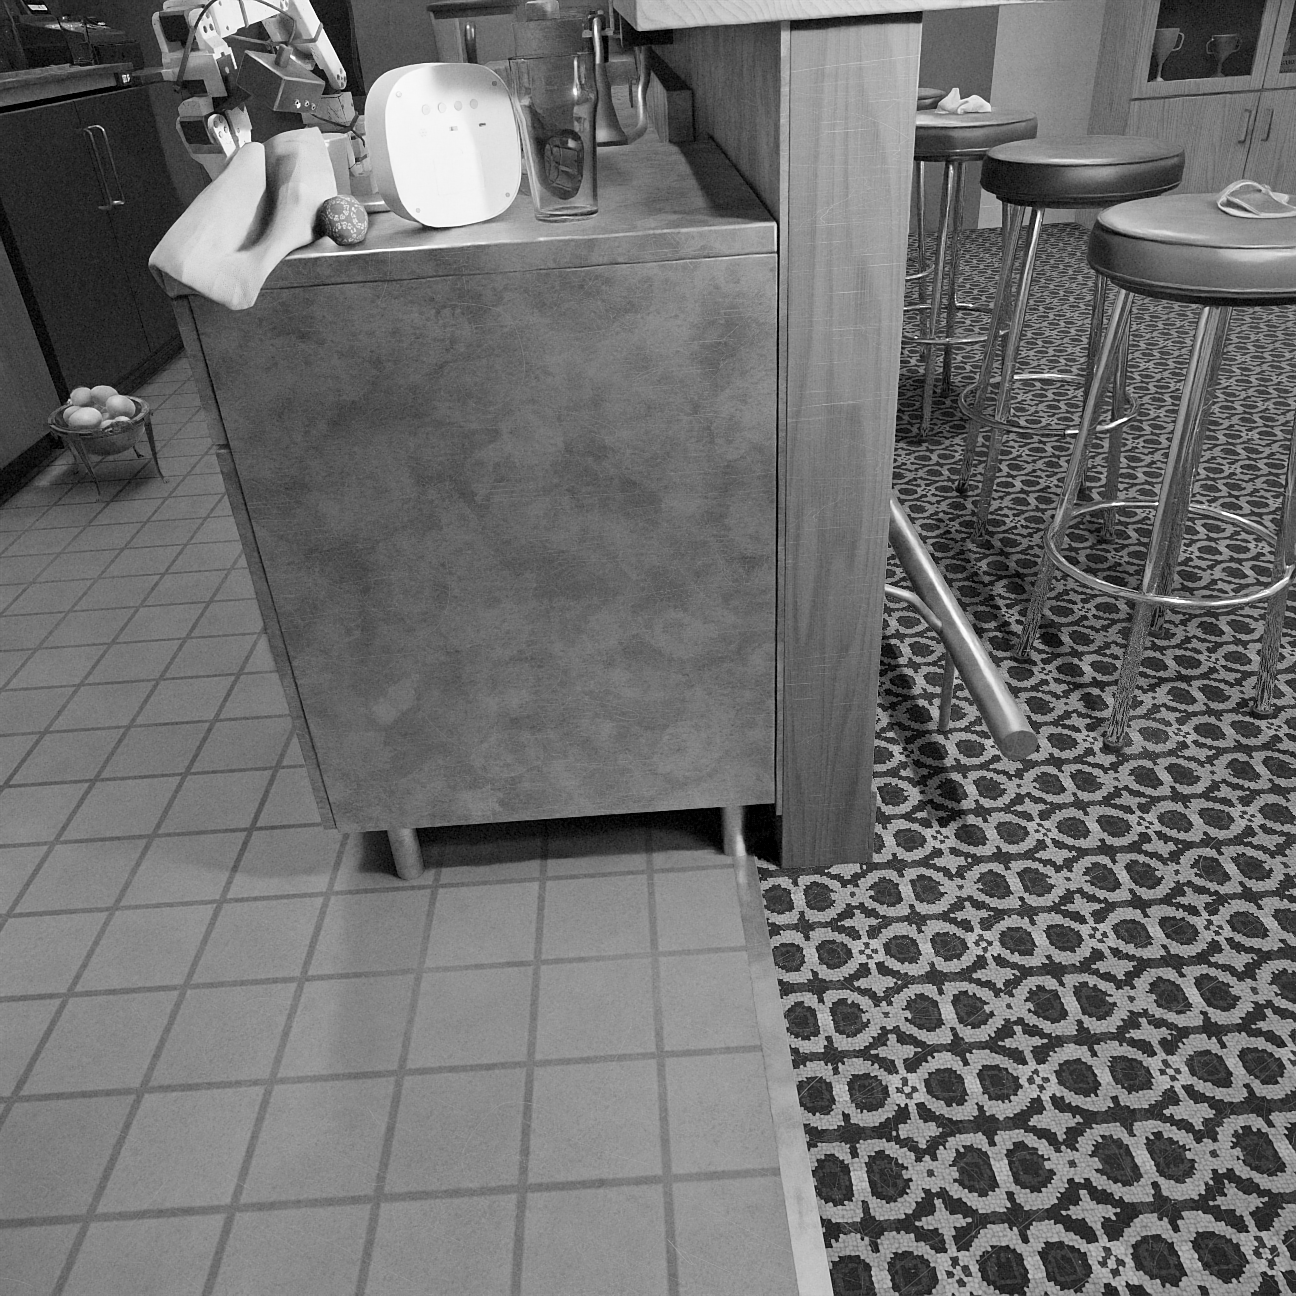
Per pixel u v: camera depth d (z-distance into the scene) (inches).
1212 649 74.41
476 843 61.94
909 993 50.94
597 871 59.34
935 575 68.61
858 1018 49.90
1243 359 126.51
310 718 52.30
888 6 36.26
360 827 56.05
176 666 81.16
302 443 44.92
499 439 45.11
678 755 54.25
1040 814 61.08
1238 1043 47.50
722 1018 50.37
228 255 41.49
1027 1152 43.75
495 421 44.69
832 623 50.44
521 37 53.41
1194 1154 43.24
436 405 44.25
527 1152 45.13
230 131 41.10
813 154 39.70
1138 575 83.95
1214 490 96.31
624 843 61.16
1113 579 83.65
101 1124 47.56
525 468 45.84
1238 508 92.91
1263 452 102.87
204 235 40.76
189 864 61.93
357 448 45.11
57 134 122.67
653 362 43.61
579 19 53.57
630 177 52.97
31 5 150.81
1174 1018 48.82
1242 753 64.60
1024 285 80.42
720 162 55.52
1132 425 110.87
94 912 59.04
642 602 49.50
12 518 108.14
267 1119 47.26
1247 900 54.60
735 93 52.26
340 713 52.20
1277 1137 43.64
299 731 52.88
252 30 178.79
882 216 40.93
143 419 110.15
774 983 51.88
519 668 51.18
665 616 49.93
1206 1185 42.13
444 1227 42.58
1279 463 100.45
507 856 60.84
